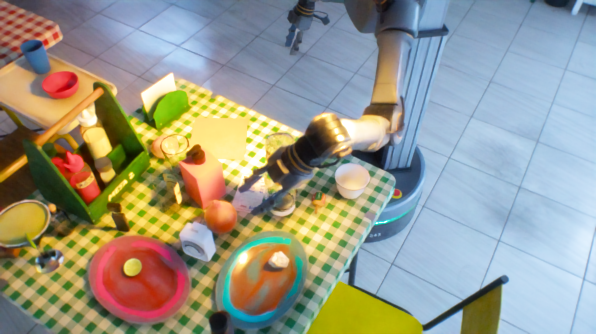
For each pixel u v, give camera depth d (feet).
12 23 5.933
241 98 8.709
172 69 9.230
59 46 9.668
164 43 9.768
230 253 3.869
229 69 9.246
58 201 4.045
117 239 3.868
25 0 10.762
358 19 4.563
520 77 9.180
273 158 3.031
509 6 10.806
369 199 4.234
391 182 4.361
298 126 8.258
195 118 4.869
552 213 7.126
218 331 2.766
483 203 7.234
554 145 8.028
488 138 8.119
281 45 9.779
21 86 5.066
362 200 4.226
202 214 4.112
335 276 3.746
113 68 9.231
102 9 10.556
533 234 6.885
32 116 4.698
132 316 3.458
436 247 6.729
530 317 6.079
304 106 8.589
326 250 3.896
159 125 4.752
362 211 4.150
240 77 9.094
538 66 9.407
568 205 7.225
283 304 3.535
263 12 10.545
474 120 8.401
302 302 3.604
